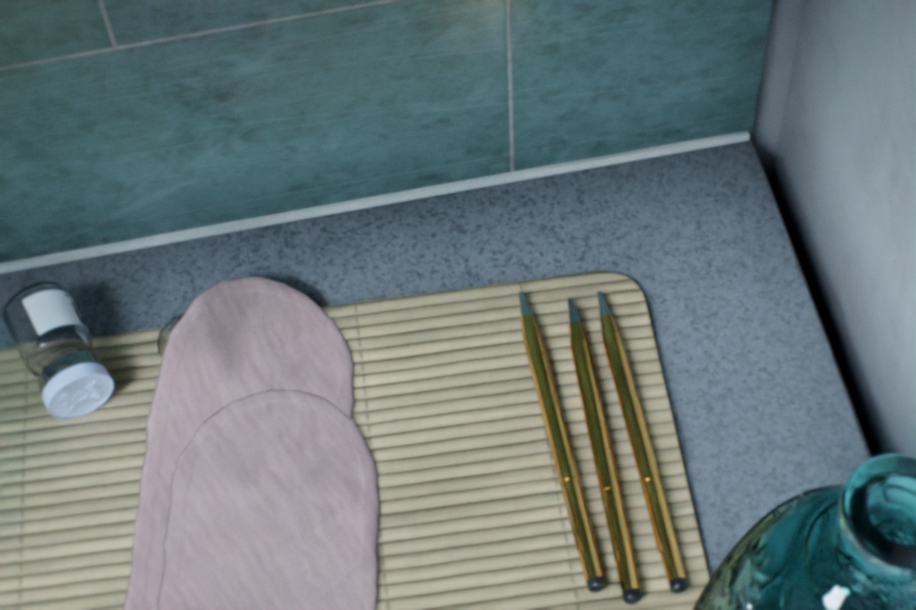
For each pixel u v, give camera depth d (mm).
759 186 688
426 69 631
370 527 599
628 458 612
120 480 618
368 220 688
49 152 630
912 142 557
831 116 641
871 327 639
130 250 686
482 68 636
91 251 683
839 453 613
